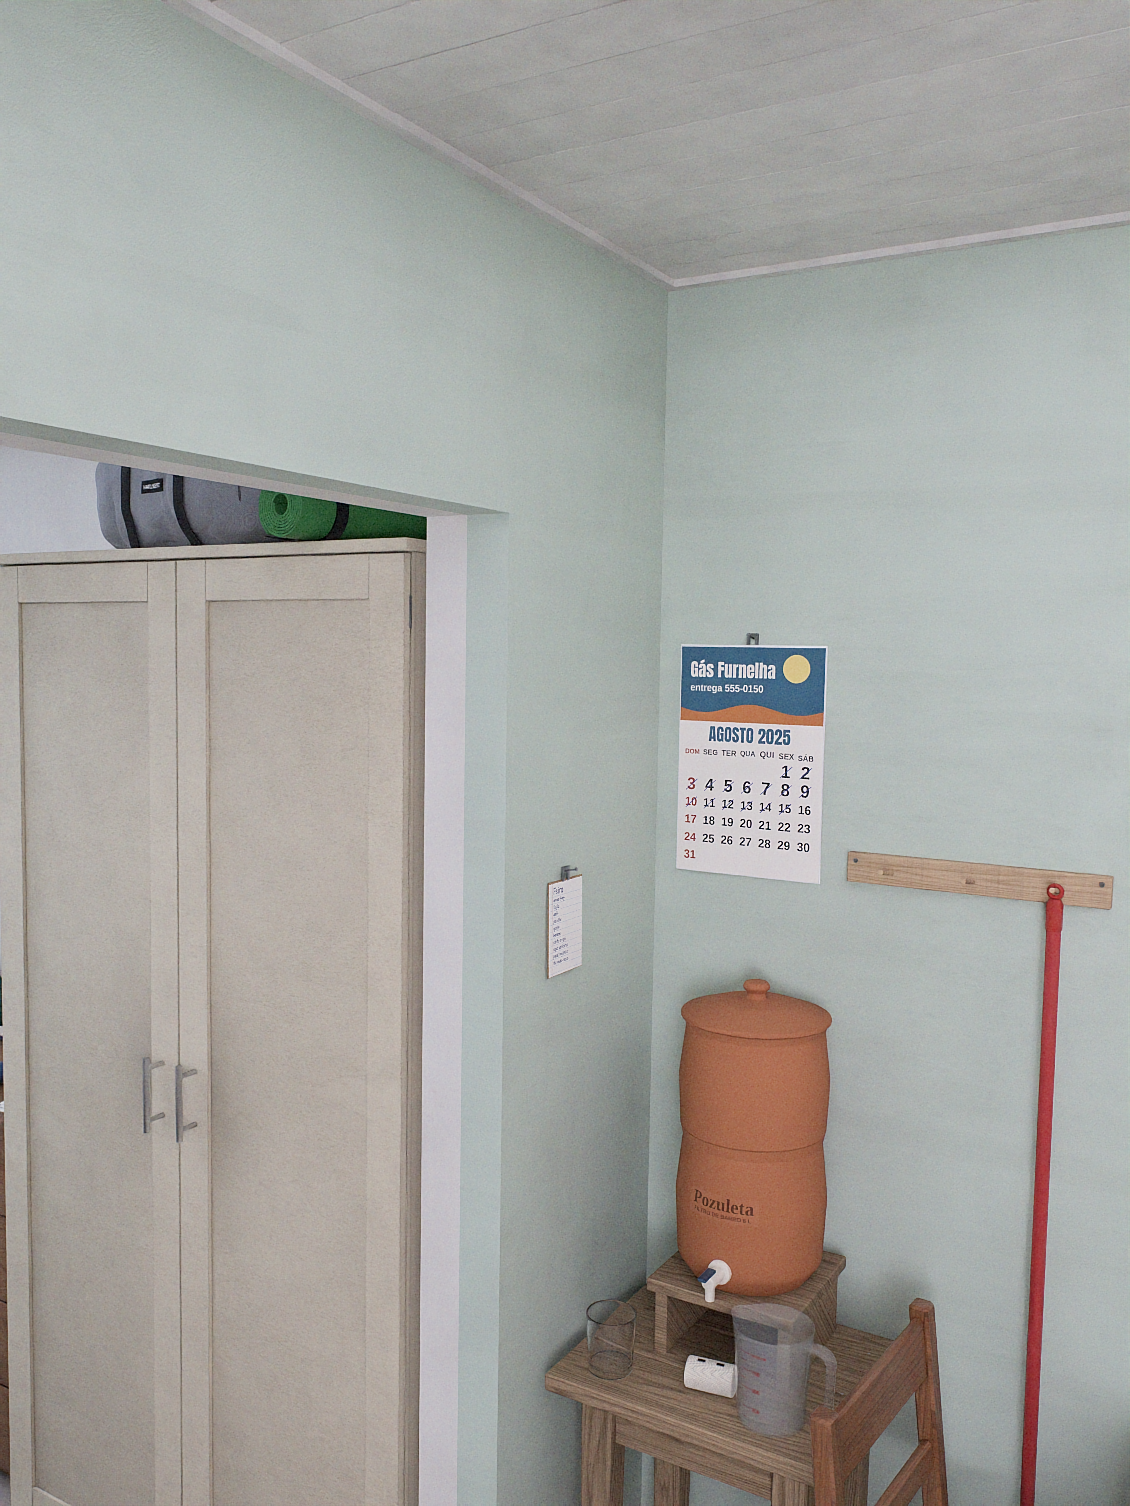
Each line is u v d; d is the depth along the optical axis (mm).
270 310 1415
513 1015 1930
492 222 1773
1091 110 1509
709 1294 1946
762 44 1360
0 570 2446
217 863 2201
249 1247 2214
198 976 2230
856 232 1952
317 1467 2160
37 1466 2559
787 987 2202
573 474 1997
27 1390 2549
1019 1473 2045
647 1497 2406
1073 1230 1981
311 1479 2169
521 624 1891
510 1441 1989
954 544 2015
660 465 2253
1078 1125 1968
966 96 1477
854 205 1837
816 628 2139
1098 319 1889
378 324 1575
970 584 2005
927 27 1318
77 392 1205
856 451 2087
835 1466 1613
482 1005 1922
